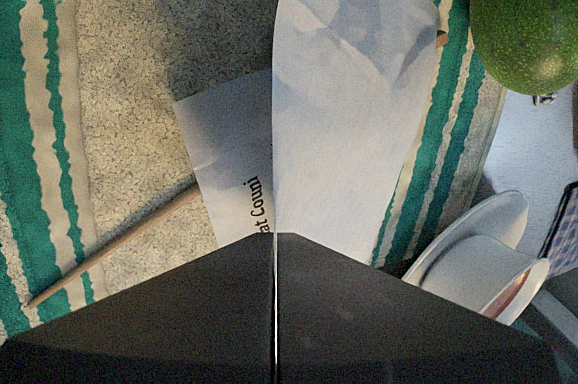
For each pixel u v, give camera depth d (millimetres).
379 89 161
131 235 173
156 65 147
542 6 137
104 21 130
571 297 2584
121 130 154
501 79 177
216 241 201
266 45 161
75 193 158
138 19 135
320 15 136
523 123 271
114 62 139
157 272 195
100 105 145
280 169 123
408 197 247
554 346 2124
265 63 165
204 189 175
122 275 188
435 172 246
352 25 146
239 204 191
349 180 172
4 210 146
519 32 149
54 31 123
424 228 271
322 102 142
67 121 142
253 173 183
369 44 152
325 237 182
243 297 53
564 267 490
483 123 244
